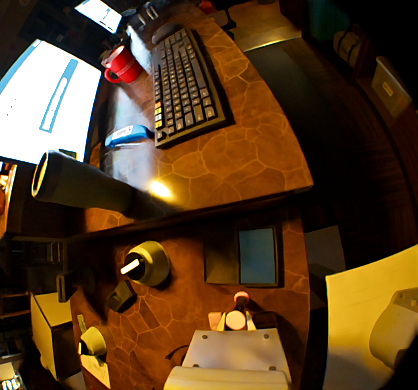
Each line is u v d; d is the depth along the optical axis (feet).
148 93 1.129
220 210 0.822
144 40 1.413
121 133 1.137
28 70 0.804
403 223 1.212
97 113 1.532
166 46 1.016
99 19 1.534
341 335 0.549
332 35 1.424
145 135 0.989
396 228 1.326
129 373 1.275
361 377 0.333
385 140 1.424
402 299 0.309
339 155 2.154
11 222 0.878
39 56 0.863
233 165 0.701
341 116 2.061
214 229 1.040
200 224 1.100
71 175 0.653
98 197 0.813
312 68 2.326
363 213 1.840
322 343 1.892
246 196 0.655
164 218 0.930
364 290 0.526
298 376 0.561
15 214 0.910
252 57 3.305
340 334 0.555
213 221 1.051
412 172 0.867
